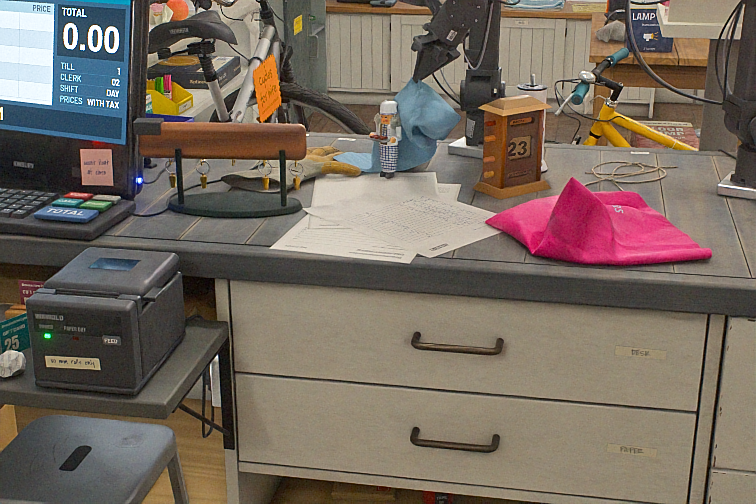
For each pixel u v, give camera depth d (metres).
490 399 1.634
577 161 2.034
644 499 1.644
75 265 1.514
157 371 1.512
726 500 1.608
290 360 1.674
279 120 3.615
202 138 1.734
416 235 1.660
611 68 3.873
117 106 1.766
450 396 1.644
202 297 1.751
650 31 3.849
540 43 5.914
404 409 1.667
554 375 1.601
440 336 1.613
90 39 1.769
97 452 1.622
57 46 1.797
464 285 1.551
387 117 1.894
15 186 1.897
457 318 1.598
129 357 1.418
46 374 1.451
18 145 1.860
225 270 1.613
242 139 1.730
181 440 2.278
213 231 1.683
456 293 1.558
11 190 1.790
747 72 1.766
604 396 1.598
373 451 1.703
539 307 1.569
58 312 1.414
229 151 1.739
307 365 1.672
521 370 1.608
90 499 1.508
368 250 1.604
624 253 1.579
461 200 1.821
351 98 6.270
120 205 1.741
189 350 1.573
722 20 2.119
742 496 1.601
